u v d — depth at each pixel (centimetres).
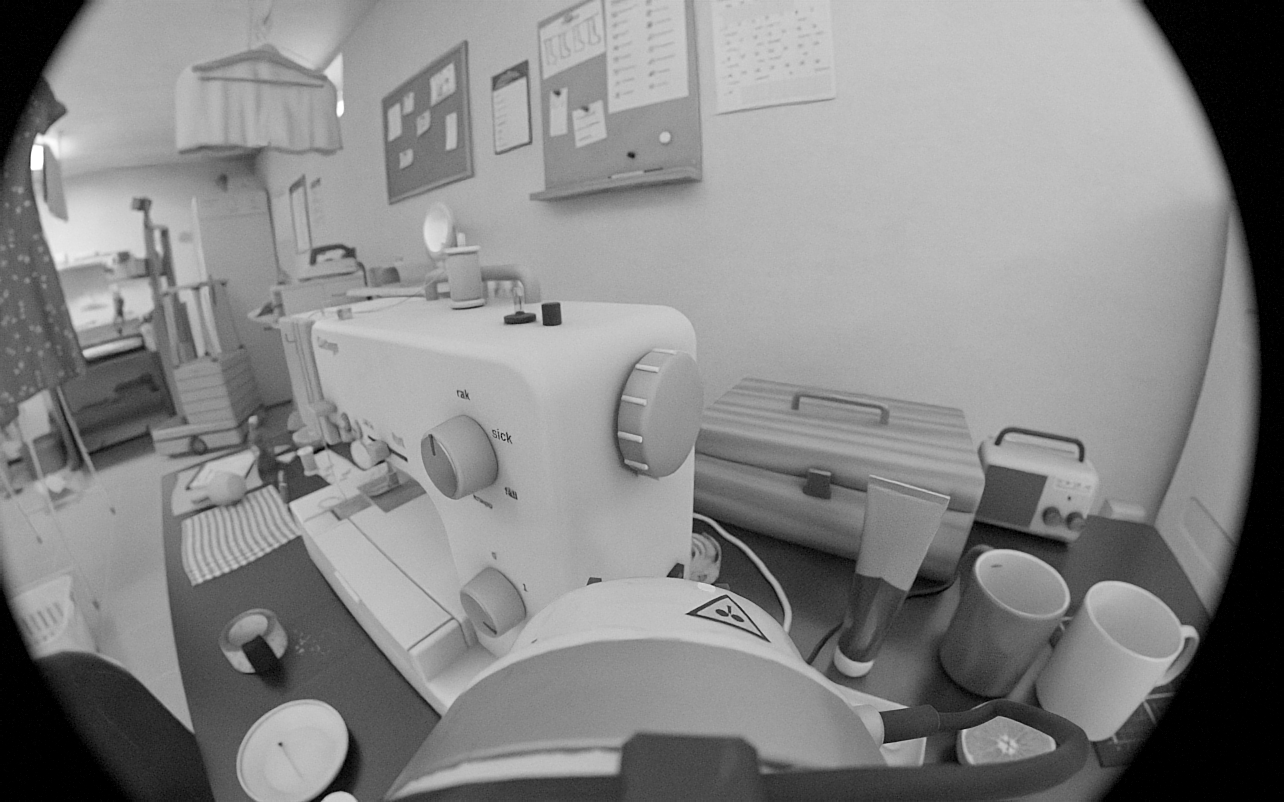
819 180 71.4
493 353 16.7
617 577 21.3
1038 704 20.2
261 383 301.0
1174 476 39.4
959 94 52.5
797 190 74.3
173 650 86.9
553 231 113.0
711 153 82.1
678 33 76.3
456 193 134.0
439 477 17.8
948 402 67.4
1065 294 50.8
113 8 72.4
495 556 21.0
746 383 61.7
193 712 21.8
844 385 78.9
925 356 68.2
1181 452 40.7
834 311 76.6
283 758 20.5
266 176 283.1
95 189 199.9
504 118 111.5
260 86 92.6
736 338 90.4
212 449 232.8
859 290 72.7
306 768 20.3
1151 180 36.8
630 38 82.6
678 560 28.0
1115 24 31.9
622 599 8.8
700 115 80.4
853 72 61.5
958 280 61.6
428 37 123.6
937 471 33.9
